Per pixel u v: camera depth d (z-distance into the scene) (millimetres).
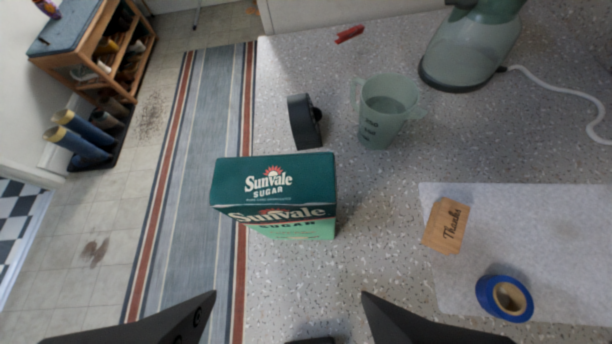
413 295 260
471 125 345
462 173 314
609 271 245
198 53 1931
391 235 290
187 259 1194
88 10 1469
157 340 71
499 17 283
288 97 315
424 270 269
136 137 1608
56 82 1539
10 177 1285
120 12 1804
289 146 366
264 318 267
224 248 1196
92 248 1286
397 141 348
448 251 249
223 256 1178
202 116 1616
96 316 1128
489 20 286
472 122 347
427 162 327
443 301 251
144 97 1778
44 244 1332
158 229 1285
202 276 1148
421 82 391
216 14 2163
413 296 260
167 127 1609
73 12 1490
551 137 322
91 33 1441
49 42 1336
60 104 1550
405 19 466
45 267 1270
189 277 1153
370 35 458
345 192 322
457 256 268
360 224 301
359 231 297
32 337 1121
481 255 265
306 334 256
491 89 368
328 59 442
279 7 448
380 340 99
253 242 307
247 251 1175
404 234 289
